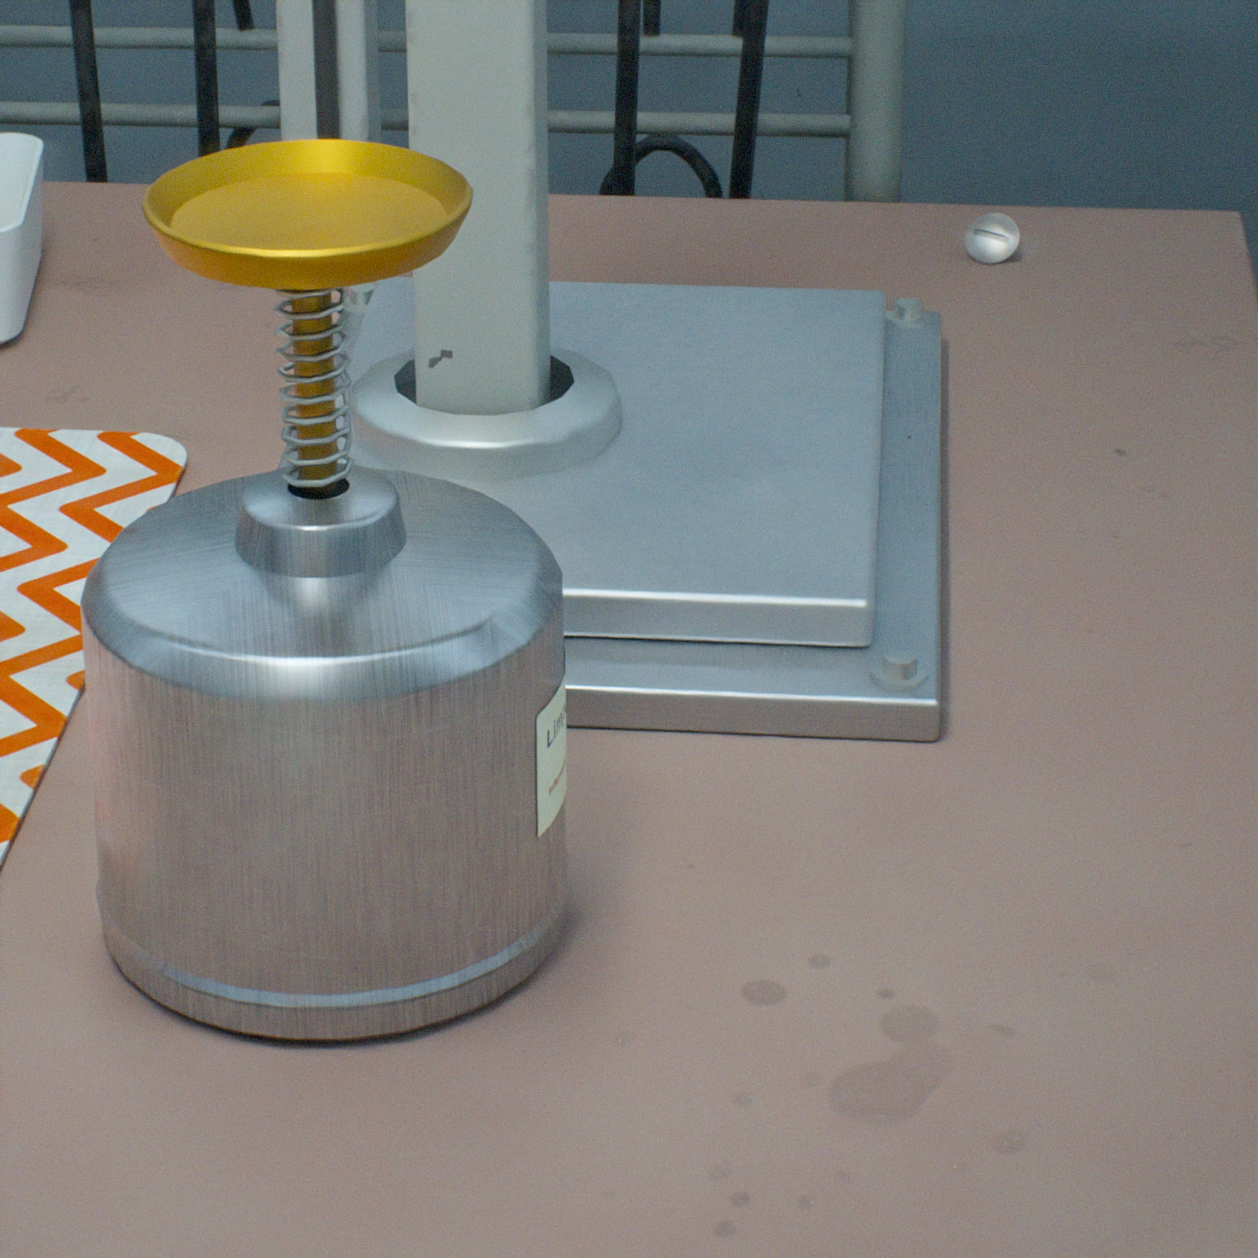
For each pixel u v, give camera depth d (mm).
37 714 1051
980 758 1025
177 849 884
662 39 1898
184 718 866
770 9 2979
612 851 981
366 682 857
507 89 1106
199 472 1215
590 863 976
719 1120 865
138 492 1192
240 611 876
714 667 1049
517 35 1099
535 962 919
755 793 1009
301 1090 879
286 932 881
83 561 1145
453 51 1103
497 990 907
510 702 881
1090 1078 878
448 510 926
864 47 1469
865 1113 866
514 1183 843
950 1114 865
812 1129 861
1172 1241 818
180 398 1273
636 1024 903
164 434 1244
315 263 833
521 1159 852
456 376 1147
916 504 1149
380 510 891
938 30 2969
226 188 893
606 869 973
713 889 962
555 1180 844
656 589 1061
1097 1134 857
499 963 903
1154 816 994
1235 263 1376
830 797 1006
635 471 1138
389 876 877
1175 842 981
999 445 1224
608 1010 909
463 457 1132
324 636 865
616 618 1063
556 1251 819
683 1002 912
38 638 1096
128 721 882
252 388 1280
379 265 840
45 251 1409
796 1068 884
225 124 1804
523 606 885
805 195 3040
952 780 1014
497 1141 858
